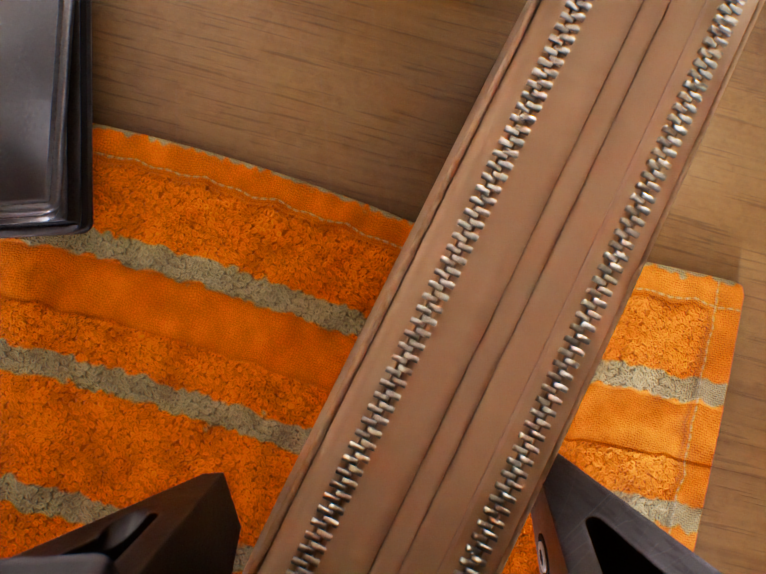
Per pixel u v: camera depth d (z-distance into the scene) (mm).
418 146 213
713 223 216
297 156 210
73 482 197
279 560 104
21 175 175
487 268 109
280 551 104
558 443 112
